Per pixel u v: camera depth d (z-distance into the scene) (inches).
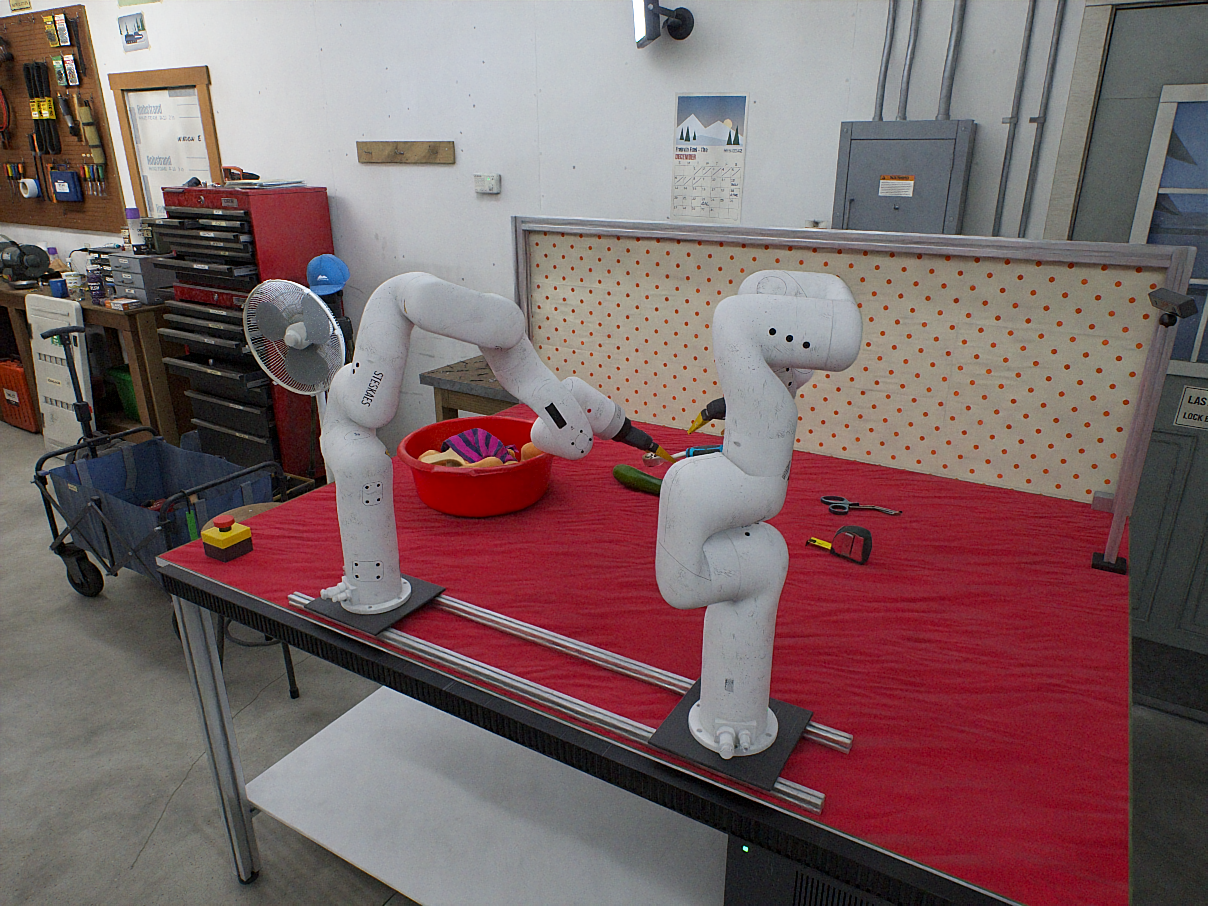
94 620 123.25
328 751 83.06
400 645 54.32
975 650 54.28
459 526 72.10
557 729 47.12
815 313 37.01
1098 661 53.11
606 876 68.79
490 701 49.50
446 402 121.88
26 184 203.90
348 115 145.67
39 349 180.70
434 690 51.26
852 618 57.98
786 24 102.13
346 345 162.36
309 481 151.04
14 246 200.90
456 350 149.08
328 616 56.54
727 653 42.01
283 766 81.05
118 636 119.21
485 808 75.88
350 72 142.38
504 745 83.87
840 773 43.63
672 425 97.51
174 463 134.54
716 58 108.02
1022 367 76.04
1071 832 39.86
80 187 197.46
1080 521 72.97
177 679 109.55
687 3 107.86
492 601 60.18
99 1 173.40
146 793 90.21
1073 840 39.40
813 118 103.82
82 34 178.46
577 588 61.95
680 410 96.30
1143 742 97.82
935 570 64.54
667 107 113.67
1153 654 101.73
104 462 129.39
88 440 127.15
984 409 78.89
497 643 55.09
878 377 83.18
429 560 66.17
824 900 59.43
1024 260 73.25
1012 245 72.00
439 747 83.60
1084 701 49.28
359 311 159.70
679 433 95.50
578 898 66.78
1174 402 92.50
